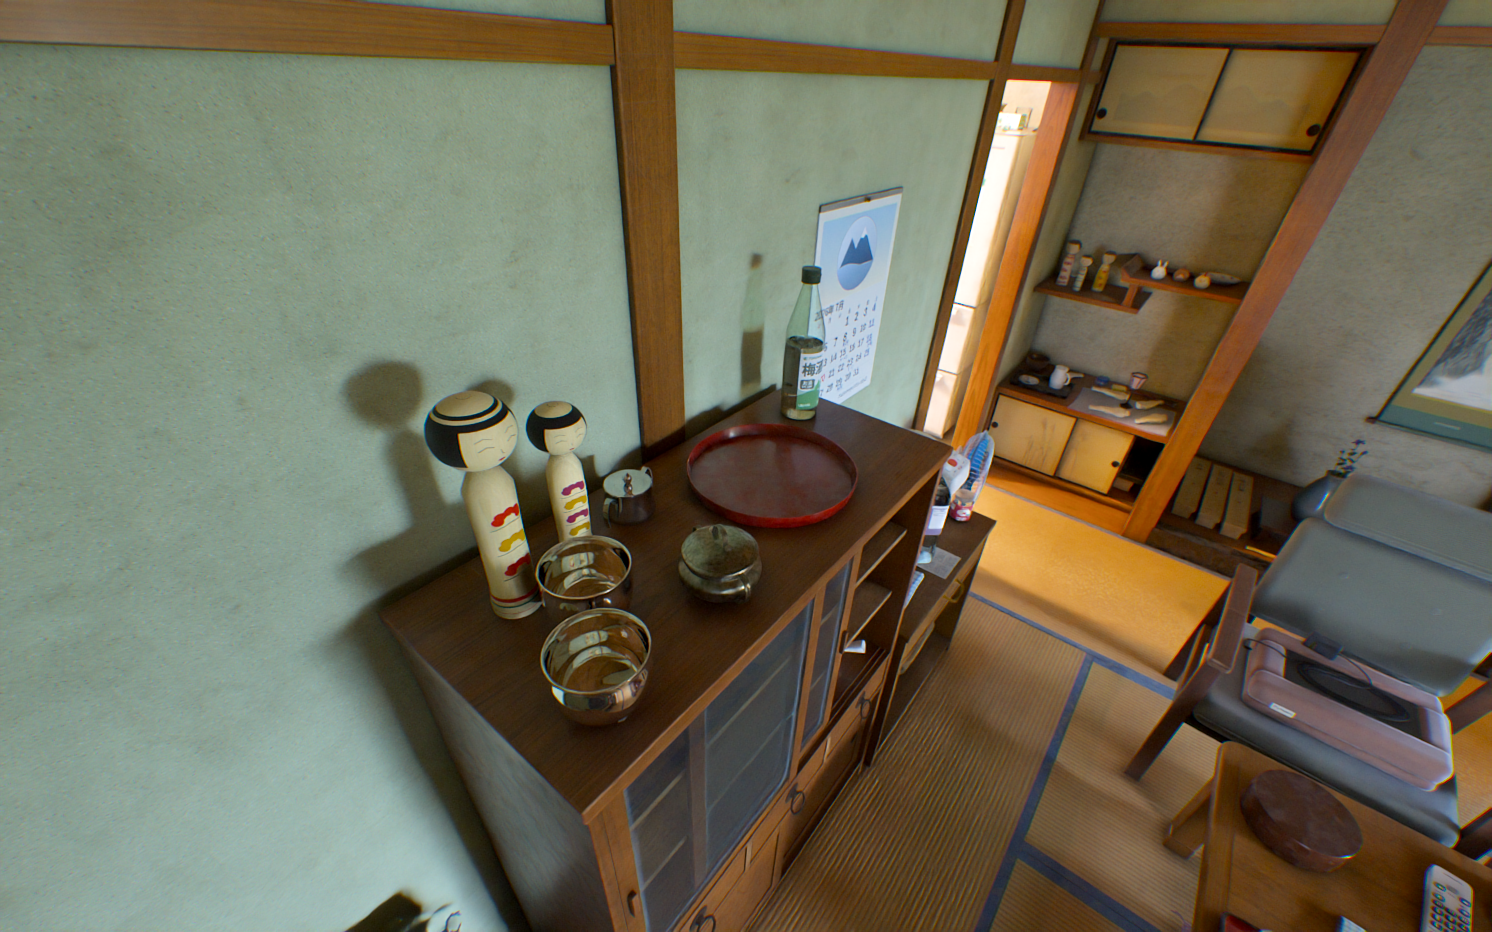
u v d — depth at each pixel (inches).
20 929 26.32
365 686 35.39
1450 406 113.10
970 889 68.92
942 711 87.91
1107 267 123.83
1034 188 105.99
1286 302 121.72
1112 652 98.45
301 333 25.99
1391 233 108.84
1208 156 112.80
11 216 18.71
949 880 69.59
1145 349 132.96
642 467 41.34
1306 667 69.43
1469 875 55.85
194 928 32.77
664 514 41.02
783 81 43.44
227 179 22.26
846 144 52.71
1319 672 69.13
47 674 23.68
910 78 56.80
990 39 66.75
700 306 45.78
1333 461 128.40
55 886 26.74
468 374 32.88
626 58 32.34
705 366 49.12
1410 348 113.84
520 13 27.93
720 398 52.53
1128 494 132.62
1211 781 68.08
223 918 33.92
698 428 51.67
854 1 46.19
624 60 32.29
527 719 28.03
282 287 24.83
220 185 22.17
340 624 32.63
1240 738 68.30
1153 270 115.98
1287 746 65.99
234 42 20.69
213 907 33.17
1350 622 74.10
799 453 47.74
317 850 37.23
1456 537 66.05
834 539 39.69
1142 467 133.35
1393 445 121.40
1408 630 70.92
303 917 38.39
